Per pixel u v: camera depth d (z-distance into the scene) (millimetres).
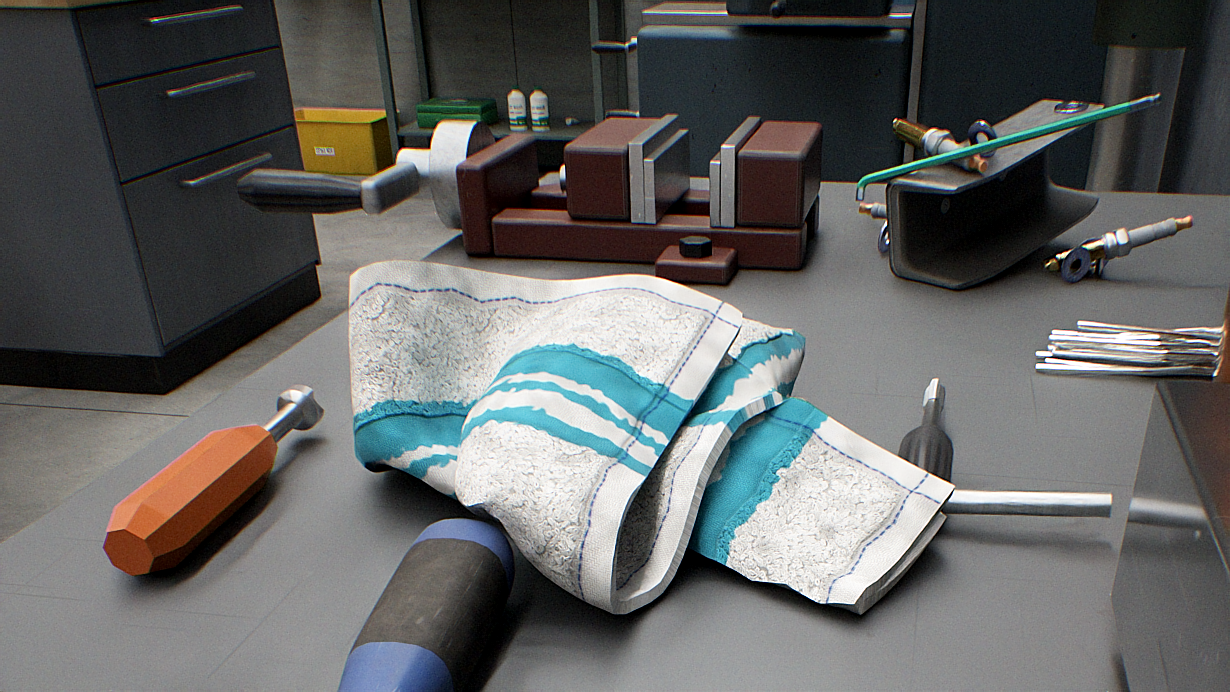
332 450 446
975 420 471
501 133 5072
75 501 409
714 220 647
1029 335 561
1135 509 301
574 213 657
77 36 2551
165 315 2934
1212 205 793
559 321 394
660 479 362
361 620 342
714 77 2495
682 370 374
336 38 5368
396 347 385
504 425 345
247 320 3331
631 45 2606
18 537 386
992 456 441
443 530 328
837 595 339
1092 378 511
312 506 405
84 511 402
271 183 657
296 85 5511
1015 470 430
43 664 322
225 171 3055
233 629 337
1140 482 298
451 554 317
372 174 5324
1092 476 425
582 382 360
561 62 5262
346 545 381
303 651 328
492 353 408
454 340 400
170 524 354
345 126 5223
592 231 661
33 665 322
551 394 354
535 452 334
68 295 2888
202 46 2977
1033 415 475
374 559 373
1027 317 585
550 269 660
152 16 2780
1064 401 488
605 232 660
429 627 291
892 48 2409
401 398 385
